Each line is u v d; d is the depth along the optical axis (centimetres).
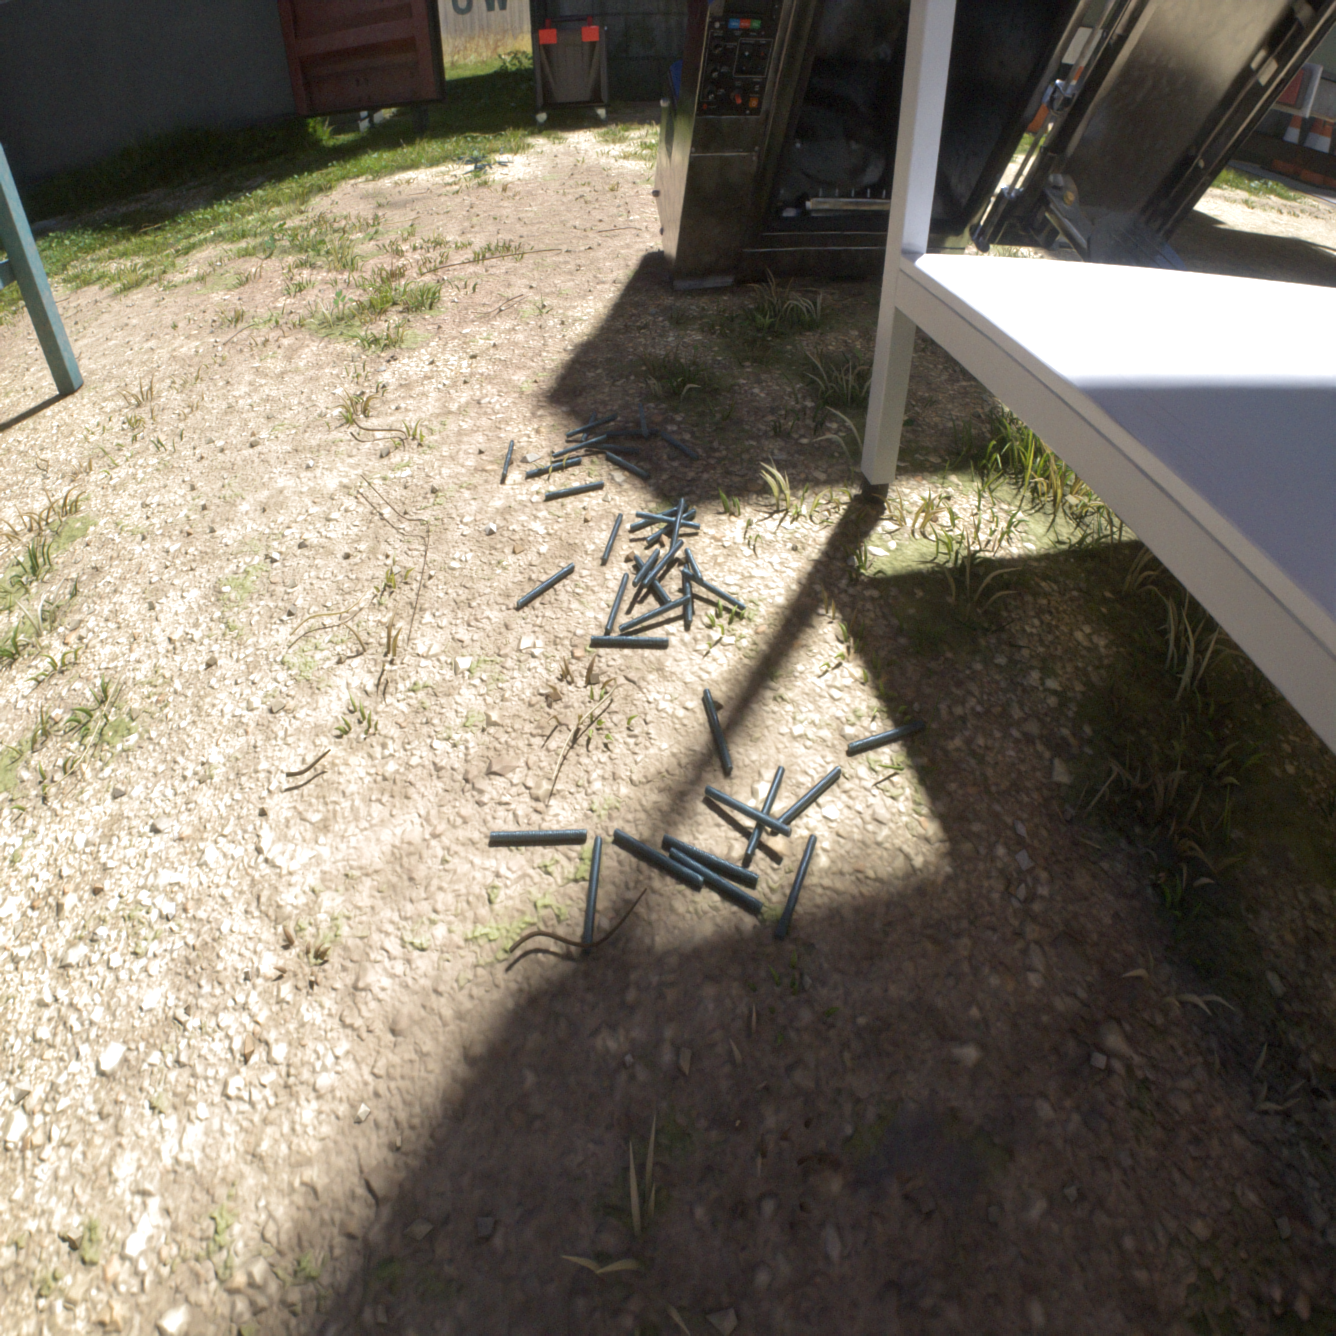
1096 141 113.0
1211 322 54.6
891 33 135.7
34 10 299.2
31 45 307.1
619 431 86.1
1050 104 101.1
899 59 137.4
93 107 334.1
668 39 405.9
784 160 104.8
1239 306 59.7
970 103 117.5
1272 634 28.9
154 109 345.7
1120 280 61.4
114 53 323.9
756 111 98.4
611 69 408.9
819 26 85.4
